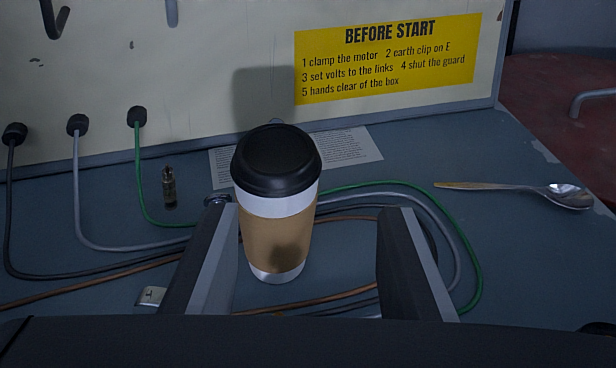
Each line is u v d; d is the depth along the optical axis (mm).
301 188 373
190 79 515
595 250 452
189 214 480
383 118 593
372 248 448
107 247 444
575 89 907
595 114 844
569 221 478
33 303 407
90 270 425
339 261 436
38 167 515
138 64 496
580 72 959
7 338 80
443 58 577
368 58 554
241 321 82
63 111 496
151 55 496
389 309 122
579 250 451
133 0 472
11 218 479
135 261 432
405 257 120
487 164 542
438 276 113
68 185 513
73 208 487
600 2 1060
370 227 467
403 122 602
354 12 530
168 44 496
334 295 404
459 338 80
